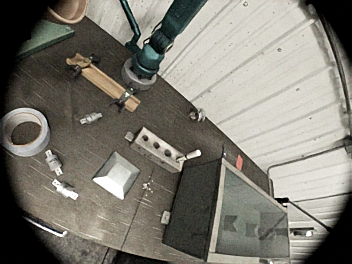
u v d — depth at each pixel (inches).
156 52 17.37
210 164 17.14
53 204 9.62
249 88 24.96
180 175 20.36
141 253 12.46
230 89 26.37
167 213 16.25
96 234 10.82
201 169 17.89
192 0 11.17
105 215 12.13
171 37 15.52
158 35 15.48
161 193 17.22
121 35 23.30
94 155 13.87
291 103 24.19
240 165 33.12
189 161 22.67
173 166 17.63
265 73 21.81
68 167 11.71
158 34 15.45
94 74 17.11
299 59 18.14
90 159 13.44
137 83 20.04
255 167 38.84
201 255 9.99
